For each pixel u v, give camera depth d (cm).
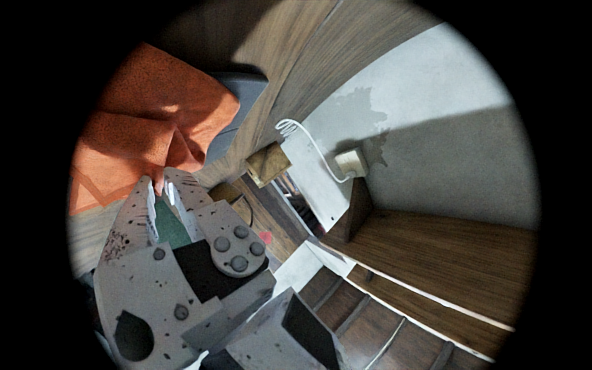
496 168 7.7
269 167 39.0
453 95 8.0
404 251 25.3
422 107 13.8
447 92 8.5
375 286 48.5
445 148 15.2
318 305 182.9
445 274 15.2
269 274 5.2
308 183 70.4
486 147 8.0
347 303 167.9
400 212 34.7
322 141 40.9
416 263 21.2
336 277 218.7
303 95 16.8
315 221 429.0
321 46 6.4
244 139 20.7
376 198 40.9
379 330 111.8
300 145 51.1
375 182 36.8
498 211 9.8
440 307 24.9
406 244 26.2
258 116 15.7
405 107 16.3
